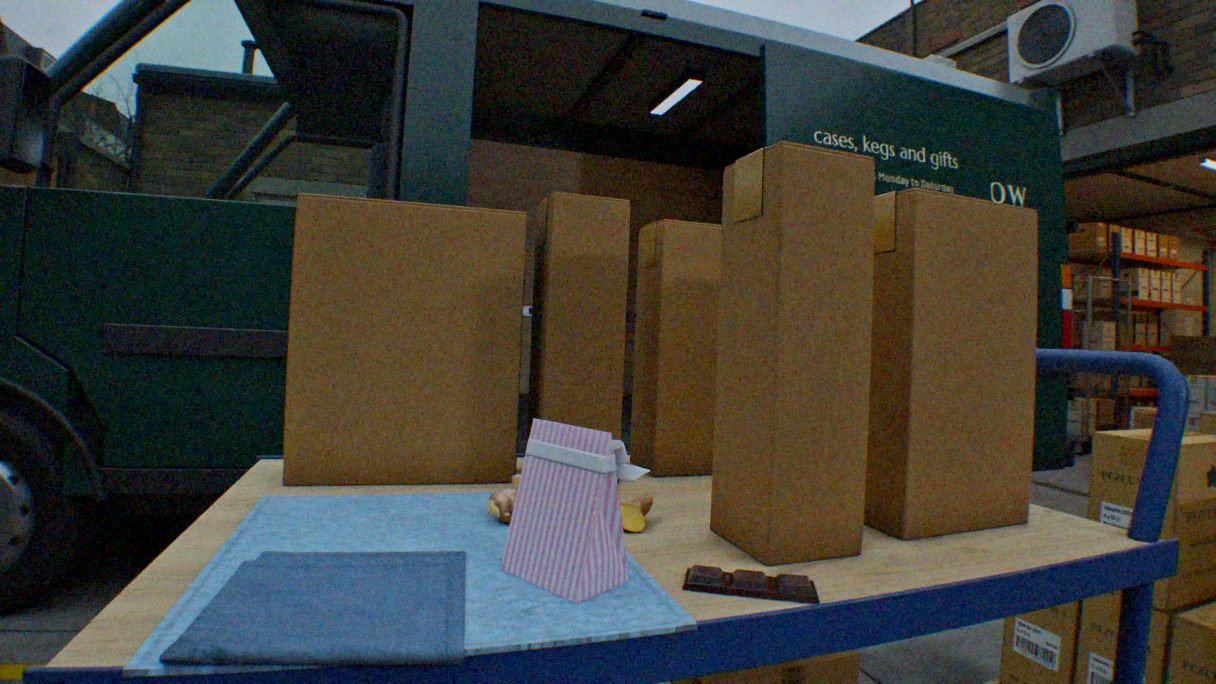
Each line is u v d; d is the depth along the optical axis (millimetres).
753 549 521
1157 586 1103
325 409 688
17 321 1702
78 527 1774
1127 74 3819
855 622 428
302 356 682
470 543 519
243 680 308
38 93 1612
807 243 519
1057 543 564
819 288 522
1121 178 6415
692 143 4365
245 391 1897
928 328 585
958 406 597
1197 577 1113
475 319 738
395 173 2072
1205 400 4369
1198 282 7695
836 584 467
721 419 587
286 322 1939
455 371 730
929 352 585
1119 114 3907
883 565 509
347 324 697
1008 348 623
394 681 332
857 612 429
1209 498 1125
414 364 717
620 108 3811
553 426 475
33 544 1715
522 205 4064
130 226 1801
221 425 1873
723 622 396
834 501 524
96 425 1815
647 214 4334
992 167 2947
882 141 2566
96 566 2162
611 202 772
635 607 409
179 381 1838
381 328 707
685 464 822
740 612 415
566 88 3521
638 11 2398
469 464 733
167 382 1827
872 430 622
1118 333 5755
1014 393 625
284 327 1937
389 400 708
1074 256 6243
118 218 1790
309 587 400
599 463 434
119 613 354
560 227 751
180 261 1845
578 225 759
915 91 2652
